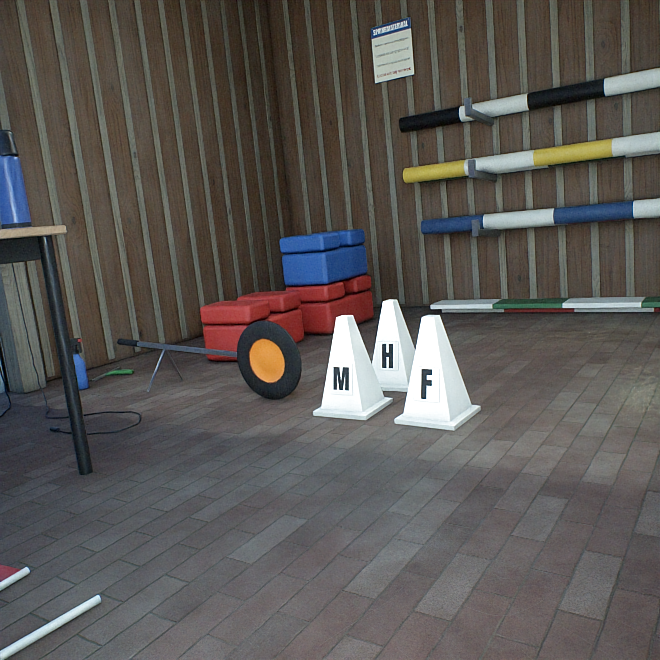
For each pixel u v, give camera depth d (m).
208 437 2.123
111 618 1.160
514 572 1.175
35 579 1.324
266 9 4.712
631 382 2.253
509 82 3.886
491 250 4.157
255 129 4.613
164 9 3.897
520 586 1.131
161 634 1.098
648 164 3.565
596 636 0.984
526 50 3.796
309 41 4.578
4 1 3.065
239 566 1.293
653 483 1.471
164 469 1.873
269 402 2.468
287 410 2.338
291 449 1.931
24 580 1.324
